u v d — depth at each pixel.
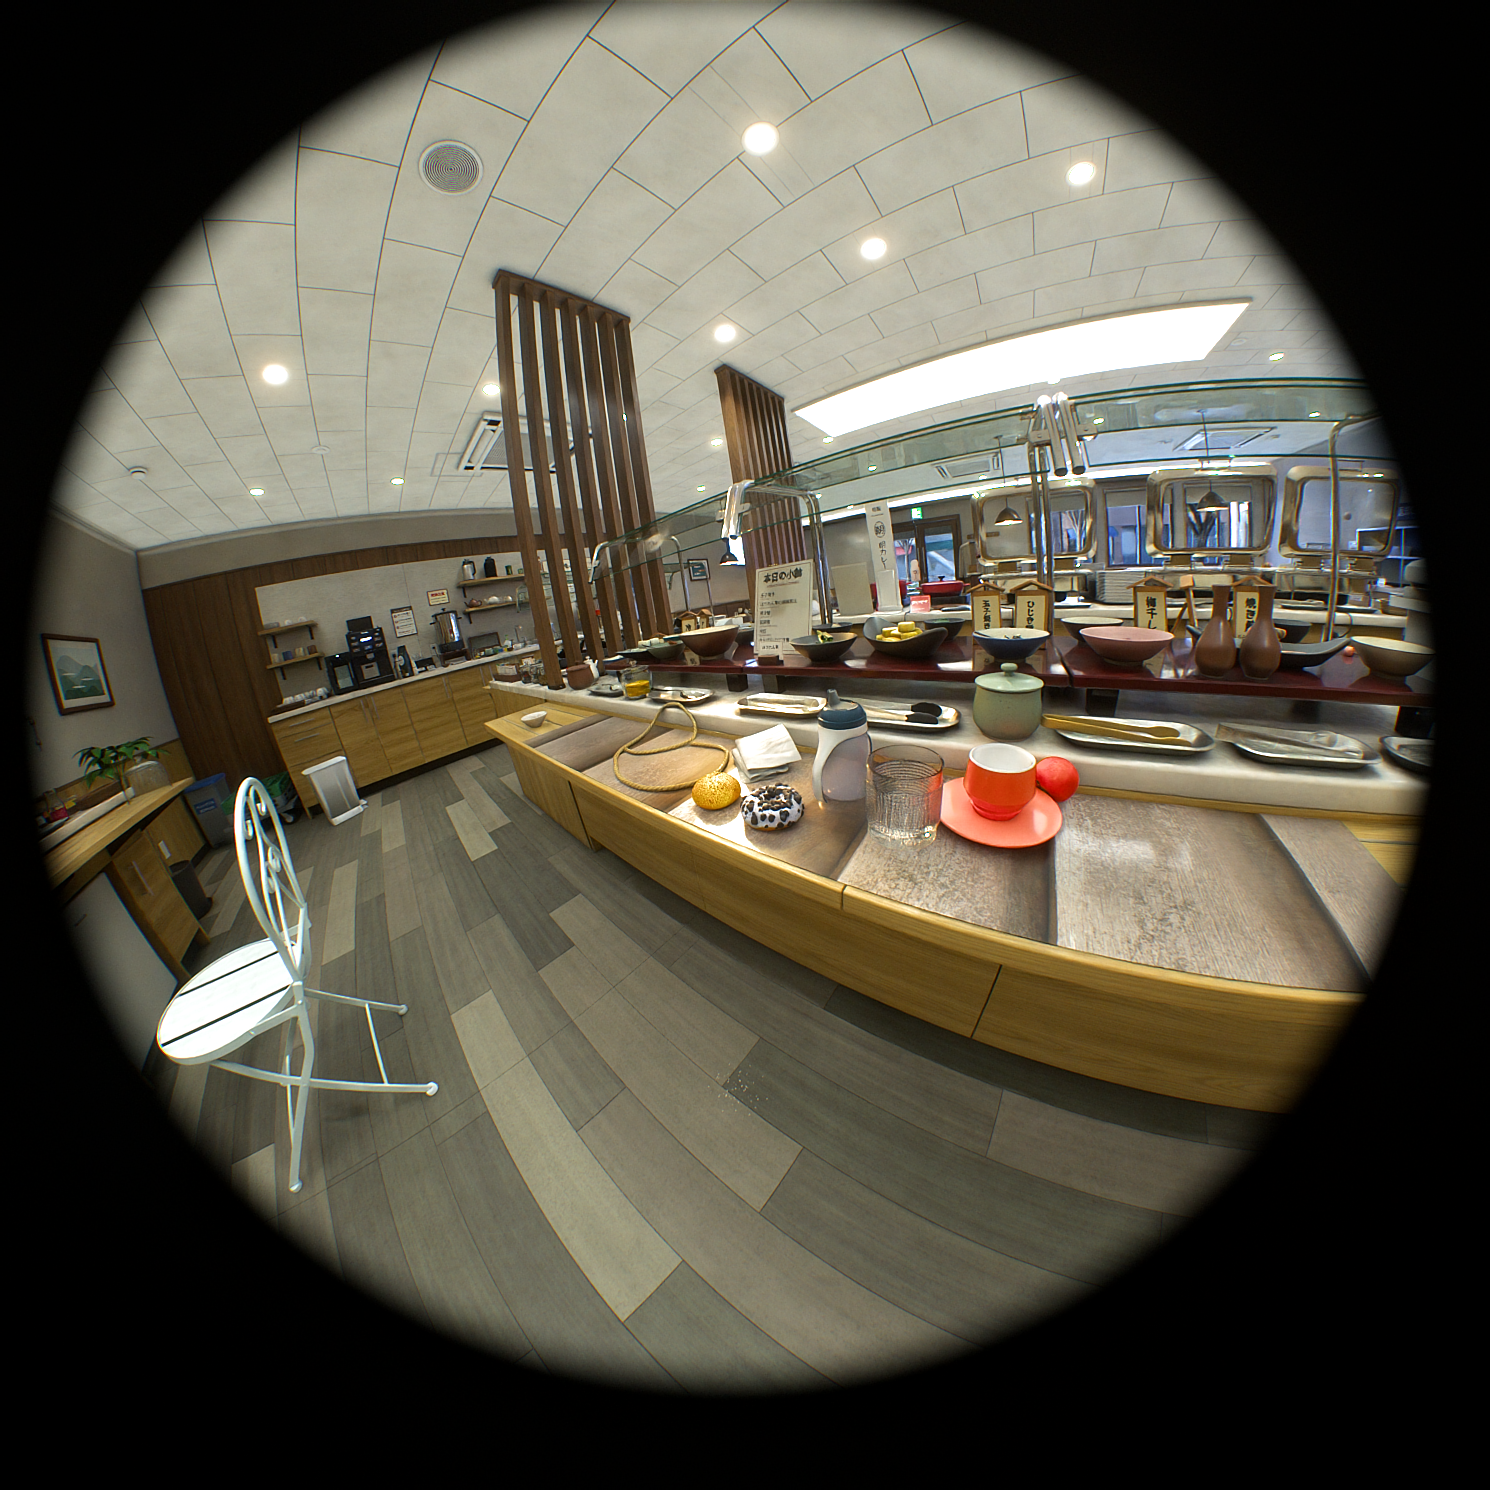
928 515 6.455
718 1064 0.673
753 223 0.935
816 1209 0.358
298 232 0.399
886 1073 0.587
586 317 1.256
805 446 3.531
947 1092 0.511
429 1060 0.631
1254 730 0.245
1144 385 1.732
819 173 0.710
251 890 0.358
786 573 0.916
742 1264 0.280
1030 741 0.428
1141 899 0.207
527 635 4.107
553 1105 0.571
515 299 1.100
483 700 3.209
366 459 1.858
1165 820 0.272
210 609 1.699
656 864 1.182
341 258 0.572
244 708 1.970
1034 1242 0.200
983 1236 0.242
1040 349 1.610
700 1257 0.294
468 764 2.943
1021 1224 0.236
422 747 2.781
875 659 0.723
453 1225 0.284
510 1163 0.431
